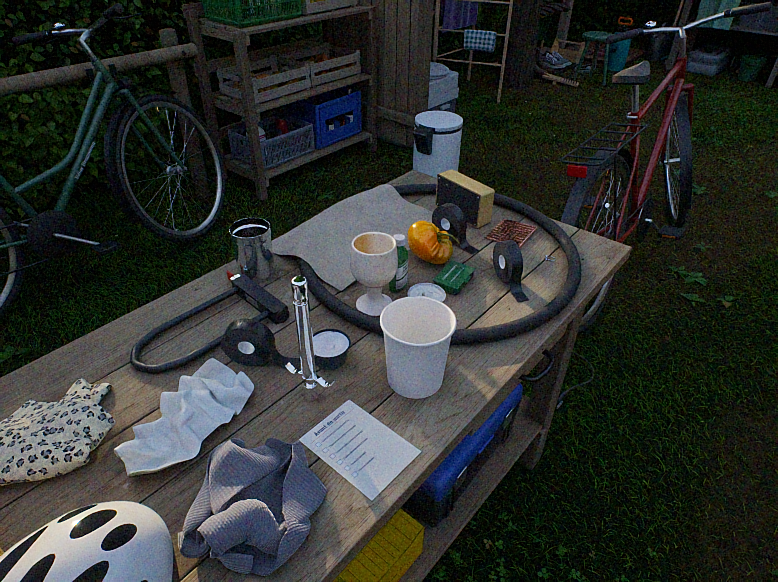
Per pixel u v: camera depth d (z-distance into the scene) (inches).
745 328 86.27
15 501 27.97
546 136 151.09
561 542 57.73
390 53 128.42
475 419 33.15
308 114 126.11
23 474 28.10
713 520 59.93
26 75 83.61
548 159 139.22
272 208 116.63
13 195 81.36
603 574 55.06
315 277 42.54
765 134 155.10
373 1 124.82
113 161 88.59
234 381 33.27
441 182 52.15
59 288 92.90
